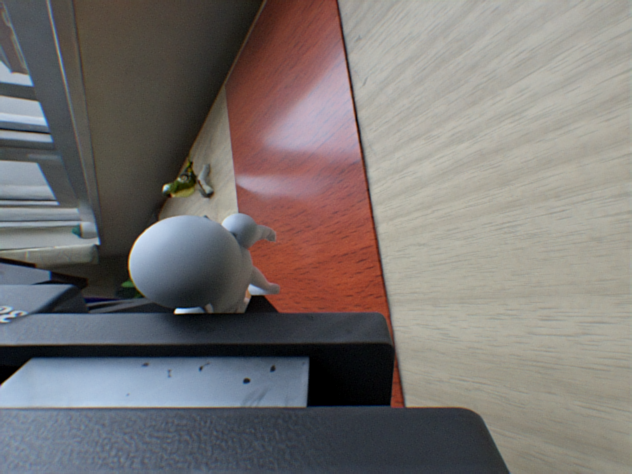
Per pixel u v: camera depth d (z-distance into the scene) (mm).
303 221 262
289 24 269
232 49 486
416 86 166
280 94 287
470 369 147
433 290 162
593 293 108
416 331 172
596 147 106
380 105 188
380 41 186
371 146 196
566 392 116
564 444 117
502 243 133
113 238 1683
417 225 169
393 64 178
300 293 271
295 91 265
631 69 98
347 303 217
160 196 1118
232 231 71
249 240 72
